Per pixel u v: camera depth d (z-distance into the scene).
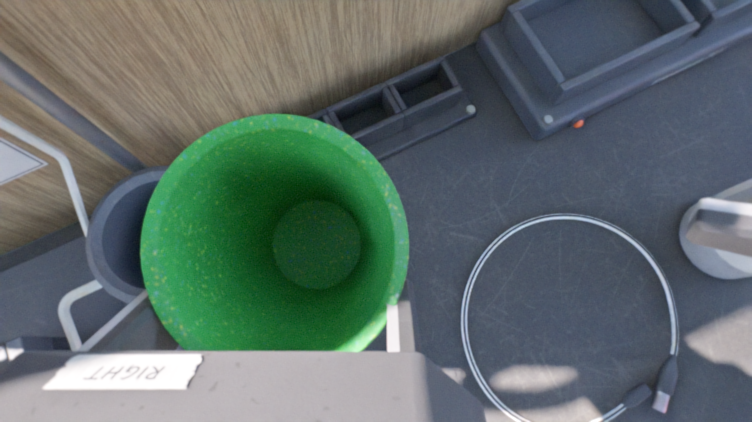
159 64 0.314
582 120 0.445
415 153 0.459
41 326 0.408
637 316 0.417
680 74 0.479
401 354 0.103
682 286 0.424
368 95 0.431
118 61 0.296
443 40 0.459
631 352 0.410
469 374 0.406
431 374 0.100
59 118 0.285
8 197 0.366
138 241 0.408
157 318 0.151
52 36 0.259
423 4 0.391
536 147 0.459
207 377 0.098
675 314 0.412
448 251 0.434
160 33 0.291
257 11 0.312
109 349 0.127
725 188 0.447
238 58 0.345
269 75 0.381
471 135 0.463
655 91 0.474
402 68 0.471
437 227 0.440
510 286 0.425
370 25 0.383
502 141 0.461
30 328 0.407
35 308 0.412
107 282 0.341
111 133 0.355
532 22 0.461
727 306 0.419
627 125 0.465
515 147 0.460
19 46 0.255
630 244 0.434
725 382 0.403
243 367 0.100
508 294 0.423
